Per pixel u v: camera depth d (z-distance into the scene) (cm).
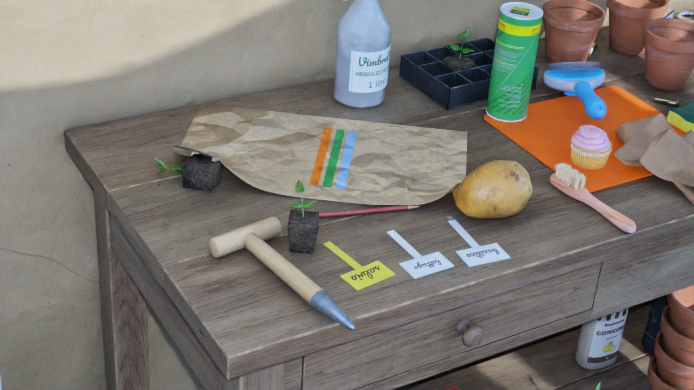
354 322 134.3
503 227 153.4
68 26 163.1
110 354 186.1
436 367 152.3
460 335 151.6
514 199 151.9
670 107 188.7
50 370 191.6
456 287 140.9
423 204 157.3
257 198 155.9
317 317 133.8
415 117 179.8
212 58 178.0
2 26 158.0
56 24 162.0
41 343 187.9
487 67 189.4
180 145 166.9
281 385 137.6
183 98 178.8
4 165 168.5
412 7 193.2
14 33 159.4
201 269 140.7
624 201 161.4
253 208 153.6
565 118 182.0
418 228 151.9
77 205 178.4
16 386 189.6
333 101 182.9
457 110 182.9
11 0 156.9
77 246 182.2
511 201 151.8
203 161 156.4
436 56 194.6
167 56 173.7
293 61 186.1
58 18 161.7
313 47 186.7
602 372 235.4
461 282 141.8
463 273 143.5
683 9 229.2
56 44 163.5
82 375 195.6
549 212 157.5
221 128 172.4
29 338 186.2
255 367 129.5
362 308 135.9
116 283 176.9
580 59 198.5
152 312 196.8
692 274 173.3
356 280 140.4
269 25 180.3
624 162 170.0
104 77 170.0
